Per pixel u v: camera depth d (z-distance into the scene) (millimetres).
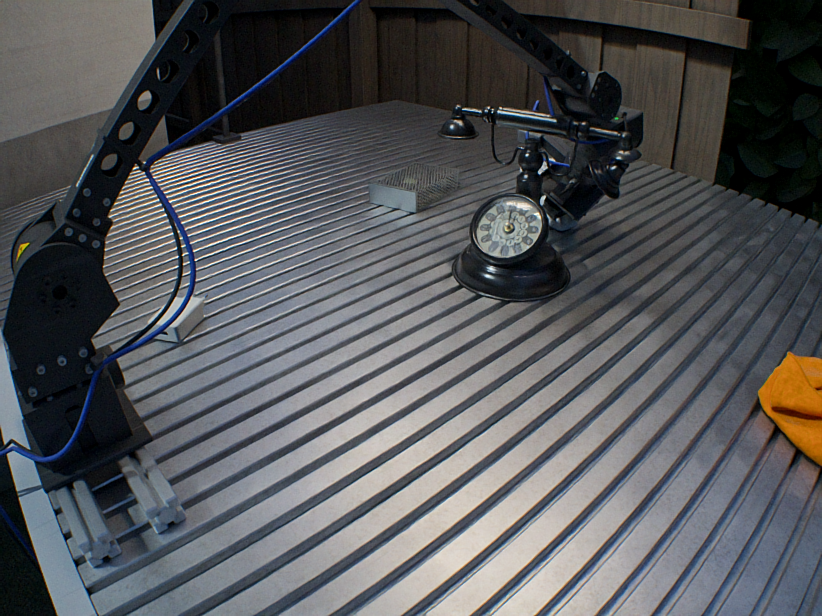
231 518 436
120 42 1184
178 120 3597
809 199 1954
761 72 1802
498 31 552
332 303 706
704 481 451
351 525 423
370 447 497
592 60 1377
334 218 938
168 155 1334
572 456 483
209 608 363
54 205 392
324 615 354
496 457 499
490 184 1078
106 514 420
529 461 480
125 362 599
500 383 585
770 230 924
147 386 564
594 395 553
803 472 441
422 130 1441
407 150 1286
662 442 492
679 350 614
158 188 388
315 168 1175
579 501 439
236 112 2971
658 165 1225
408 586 376
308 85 2390
